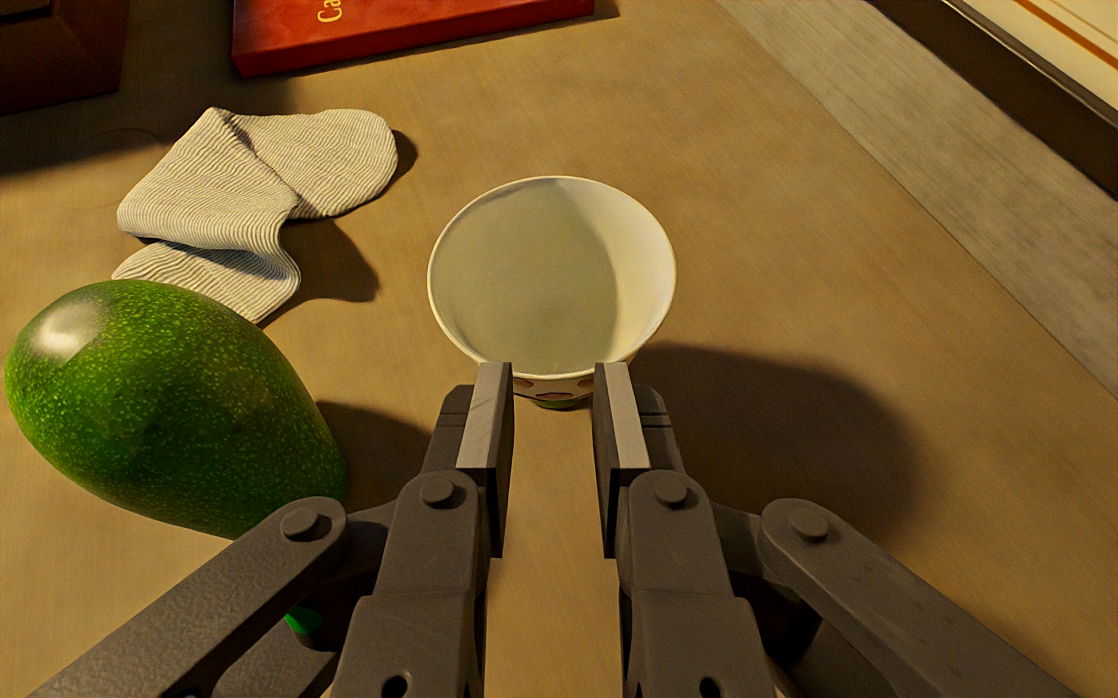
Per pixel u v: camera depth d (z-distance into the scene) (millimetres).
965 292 215
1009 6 177
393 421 199
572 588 170
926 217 234
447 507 76
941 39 196
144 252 234
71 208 258
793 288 220
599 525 179
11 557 181
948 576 167
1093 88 164
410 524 73
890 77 235
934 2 194
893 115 240
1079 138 168
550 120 274
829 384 199
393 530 73
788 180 248
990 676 55
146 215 229
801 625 73
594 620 165
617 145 263
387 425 199
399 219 246
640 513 75
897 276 220
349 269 234
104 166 271
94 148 278
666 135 265
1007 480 180
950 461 184
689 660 52
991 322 209
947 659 57
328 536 72
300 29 296
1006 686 54
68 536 184
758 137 262
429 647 53
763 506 179
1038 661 156
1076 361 199
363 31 293
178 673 56
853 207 239
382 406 202
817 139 259
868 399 196
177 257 234
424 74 295
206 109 289
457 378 207
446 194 252
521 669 160
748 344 208
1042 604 163
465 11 298
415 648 53
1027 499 177
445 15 297
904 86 230
